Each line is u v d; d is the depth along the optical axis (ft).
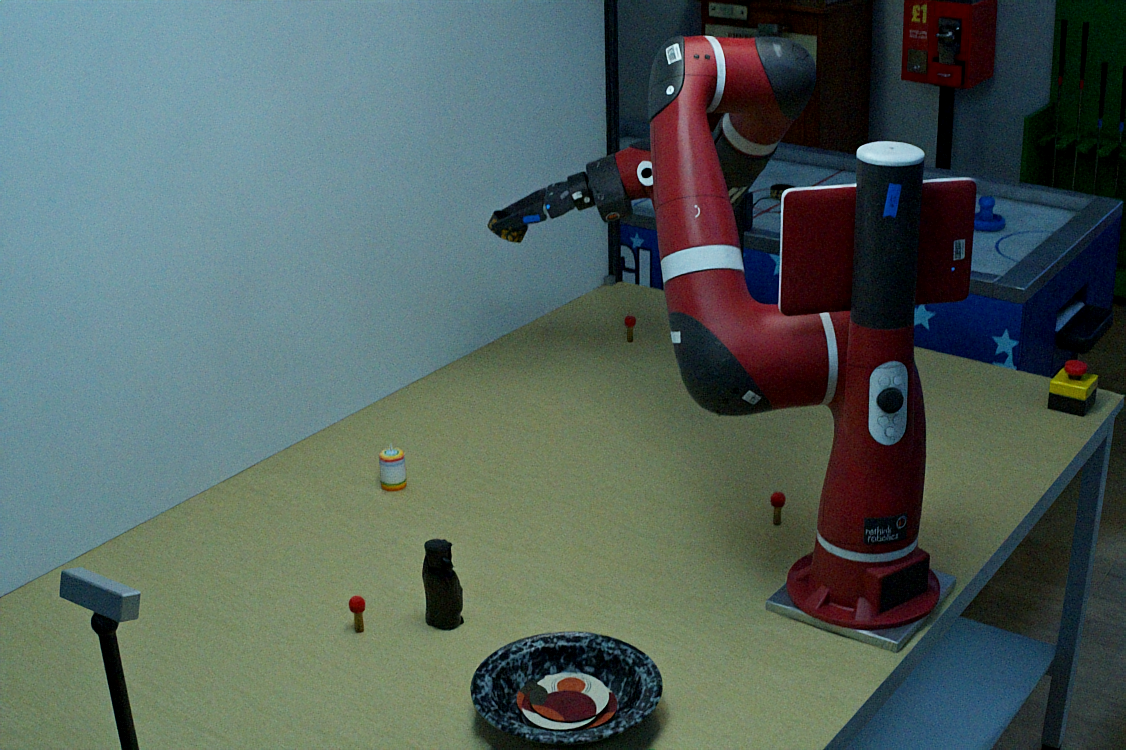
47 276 6.701
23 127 6.410
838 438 6.378
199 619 6.674
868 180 5.833
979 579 6.907
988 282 10.179
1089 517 8.821
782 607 6.570
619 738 5.821
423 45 8.436
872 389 6.134
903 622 6.368
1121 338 16.030
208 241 7.463
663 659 6.312
